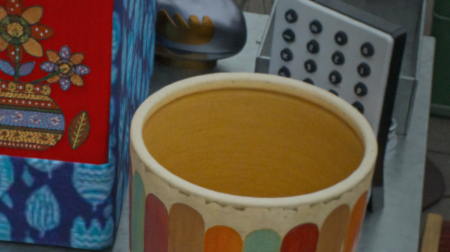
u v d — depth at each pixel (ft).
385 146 2.946
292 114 2.783
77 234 2.878
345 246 2.527
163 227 2.496
